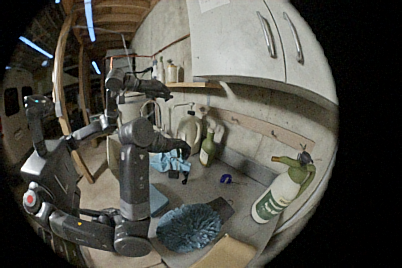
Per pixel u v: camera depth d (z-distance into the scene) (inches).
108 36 56.46
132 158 7.21
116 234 4.48
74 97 153.69
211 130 18.33
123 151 7.87
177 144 11.76
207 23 7.70
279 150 9.87
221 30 6.86
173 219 8.74
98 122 18.98
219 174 17.60
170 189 15.47
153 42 38.83
